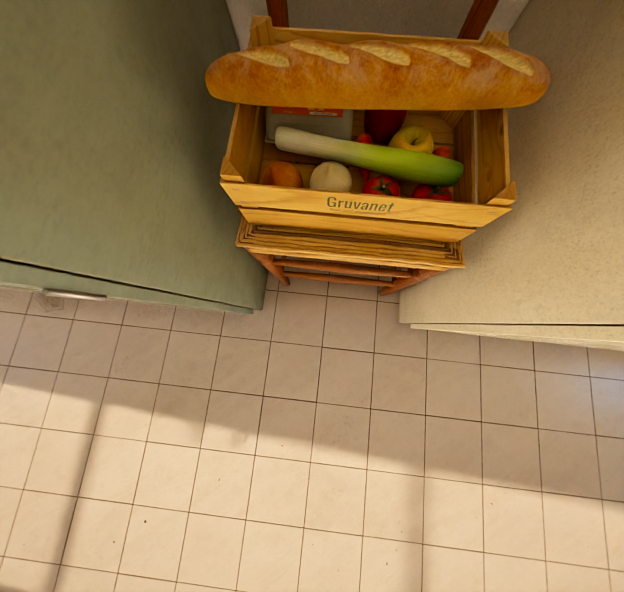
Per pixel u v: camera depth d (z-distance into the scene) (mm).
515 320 315
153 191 270
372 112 348
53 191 174
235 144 286
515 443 726
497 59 245
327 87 255
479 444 727
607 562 667
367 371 771
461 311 440
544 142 299
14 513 711
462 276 448
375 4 376
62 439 746
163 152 279
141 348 795
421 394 756
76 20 178
